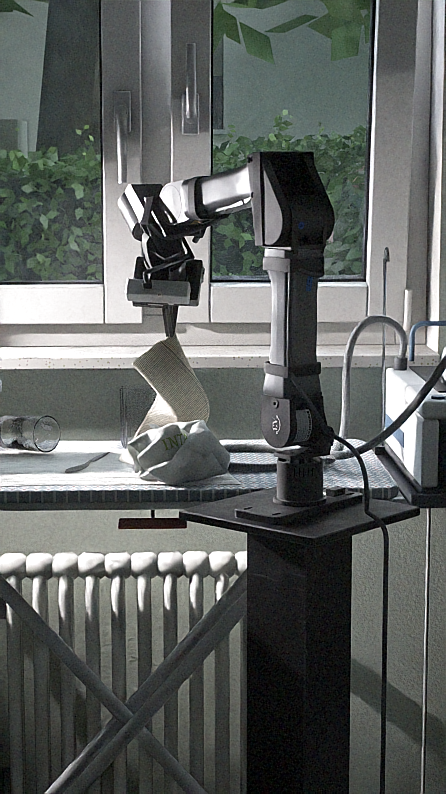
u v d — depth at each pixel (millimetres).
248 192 2063
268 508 2038
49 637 2493
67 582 2774
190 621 2793
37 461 2476
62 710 2804
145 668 2795
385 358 2796
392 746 2939
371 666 2914
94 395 2816
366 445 2349
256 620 2089
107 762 2474
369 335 2930
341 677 2106
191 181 2165
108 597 2874
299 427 2047
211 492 2275
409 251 2909
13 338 2905
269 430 2074
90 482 2316
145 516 2854
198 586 2780
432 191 2871
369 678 2917
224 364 2787
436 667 2919
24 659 2886
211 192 2133
